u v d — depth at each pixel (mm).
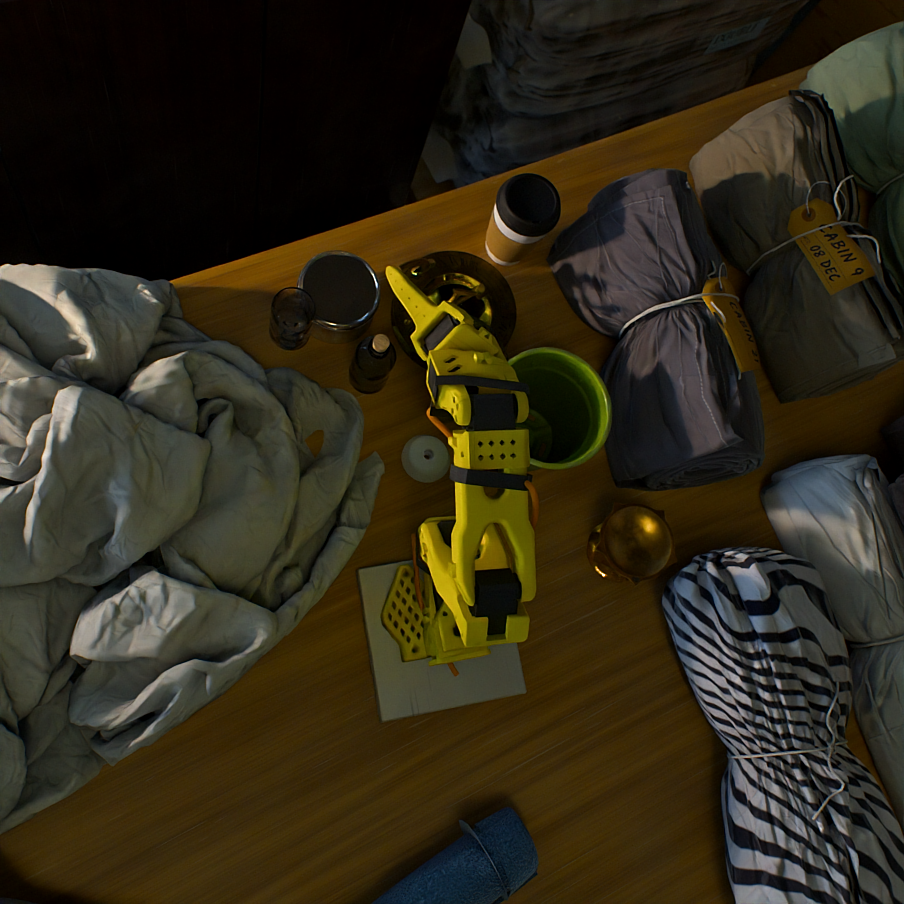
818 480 1043
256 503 887
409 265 990
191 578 847
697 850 987
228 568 870
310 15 1176
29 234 1348
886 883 898
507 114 1606
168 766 906
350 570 984
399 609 957
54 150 1206
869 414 1156
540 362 984
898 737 1009
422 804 943
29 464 820
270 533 894
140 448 842
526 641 1003
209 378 921
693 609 952
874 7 1871
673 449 996
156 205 1411
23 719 856
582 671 1008
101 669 844
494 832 899
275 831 911
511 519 759
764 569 962
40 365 918
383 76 1359
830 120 1087
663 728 1010
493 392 778
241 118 1304
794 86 1254
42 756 867
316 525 943
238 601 843
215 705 927
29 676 824
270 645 920
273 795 918
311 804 923
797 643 928
